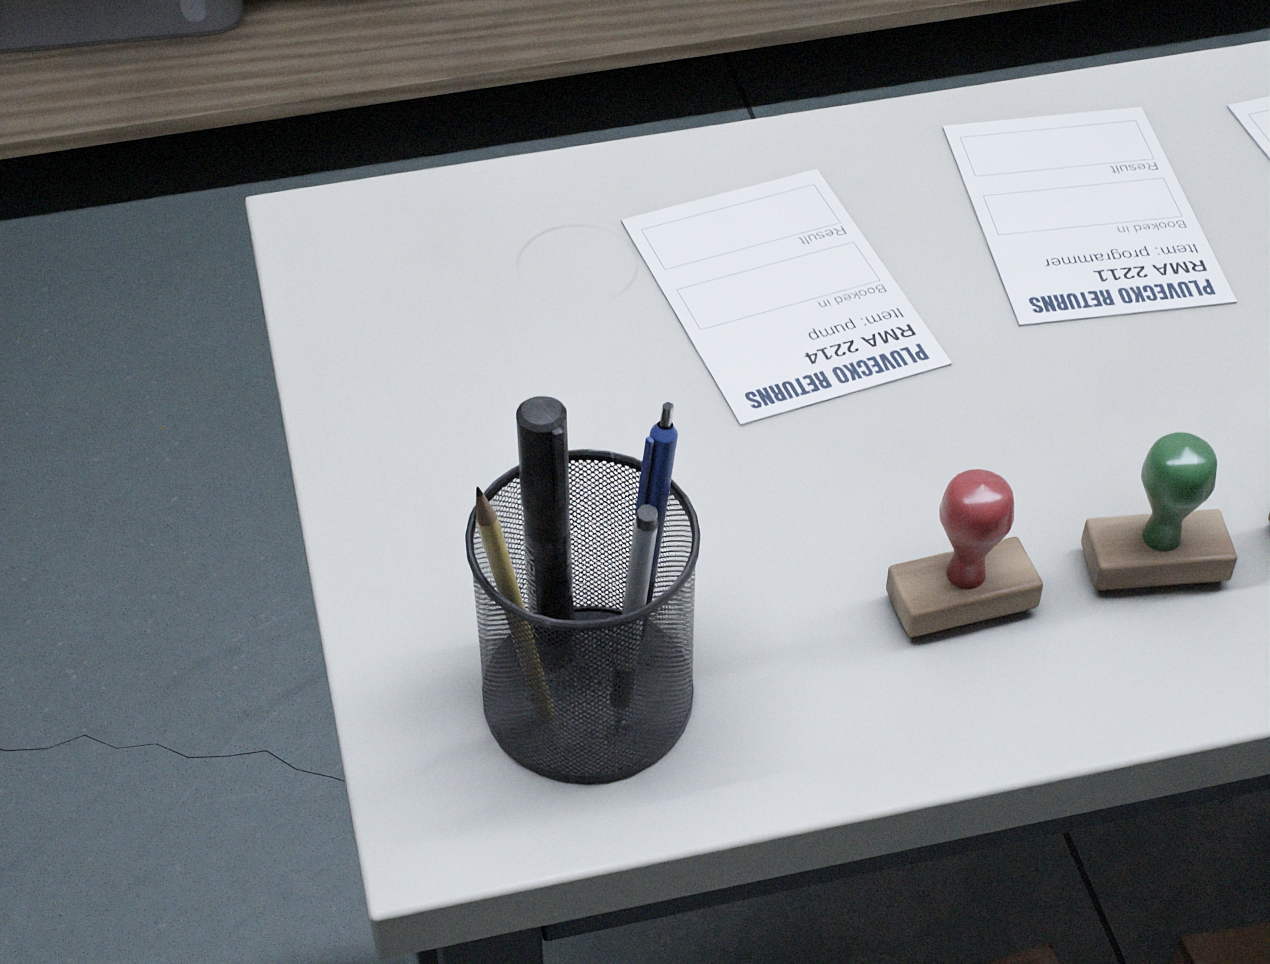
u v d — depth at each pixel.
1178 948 1.496
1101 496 0.919
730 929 1.795
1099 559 0.869
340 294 1.006
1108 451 0.936
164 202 2.428
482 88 2.343
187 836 1.859
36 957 1.779
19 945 1.787
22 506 2.118
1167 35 2.634
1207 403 0.956
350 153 2.486
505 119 2.527
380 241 1.031
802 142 1.081
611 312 0.997
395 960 1.776
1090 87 1.110
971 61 2.600
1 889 1.823
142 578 2.055
